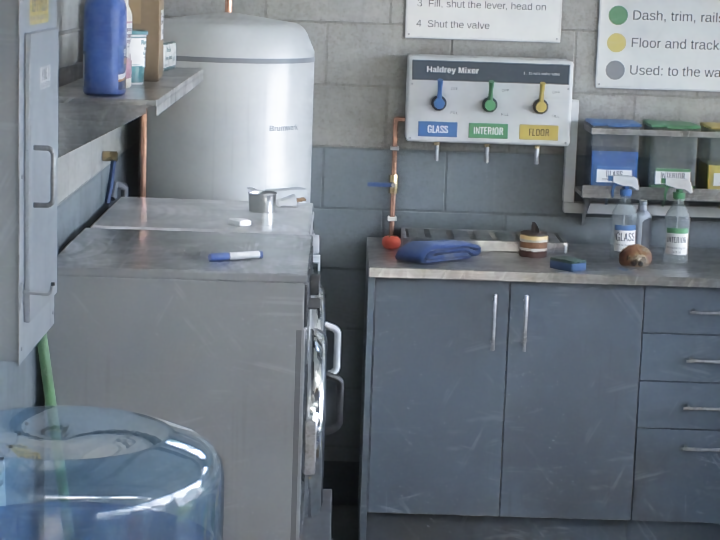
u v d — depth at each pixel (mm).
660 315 5413
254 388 4009
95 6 3911
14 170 3090
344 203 5938
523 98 5734
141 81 4359
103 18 3913
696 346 5429
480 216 5948
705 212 5903
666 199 5739
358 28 5846
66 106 3945
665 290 5400
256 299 3977
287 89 5385
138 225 4621
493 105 5703
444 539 5589
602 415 5461
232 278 3969
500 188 5933
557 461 5484
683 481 5496
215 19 5382
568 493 5500
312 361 4167
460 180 5928
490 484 5494
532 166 5922
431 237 5764
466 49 5859
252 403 4015
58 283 3968
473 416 5459
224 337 3990
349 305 5993
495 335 5419
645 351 5430
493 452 5478
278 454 4034
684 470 5491
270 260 4137
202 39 5300
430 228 5935
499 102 5736
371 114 5891
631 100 5889
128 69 4185
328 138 5903
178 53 5317
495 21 5836
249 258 4146
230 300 3977
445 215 5946
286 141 5411
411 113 5739
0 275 3119
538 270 5386
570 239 5962
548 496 5501
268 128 5362
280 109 5377
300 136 5464
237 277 3969
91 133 3955
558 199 5940
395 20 5842
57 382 4004
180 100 5335
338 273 5976
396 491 5496
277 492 4048
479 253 5602
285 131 5402
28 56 3093
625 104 5891
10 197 3097
